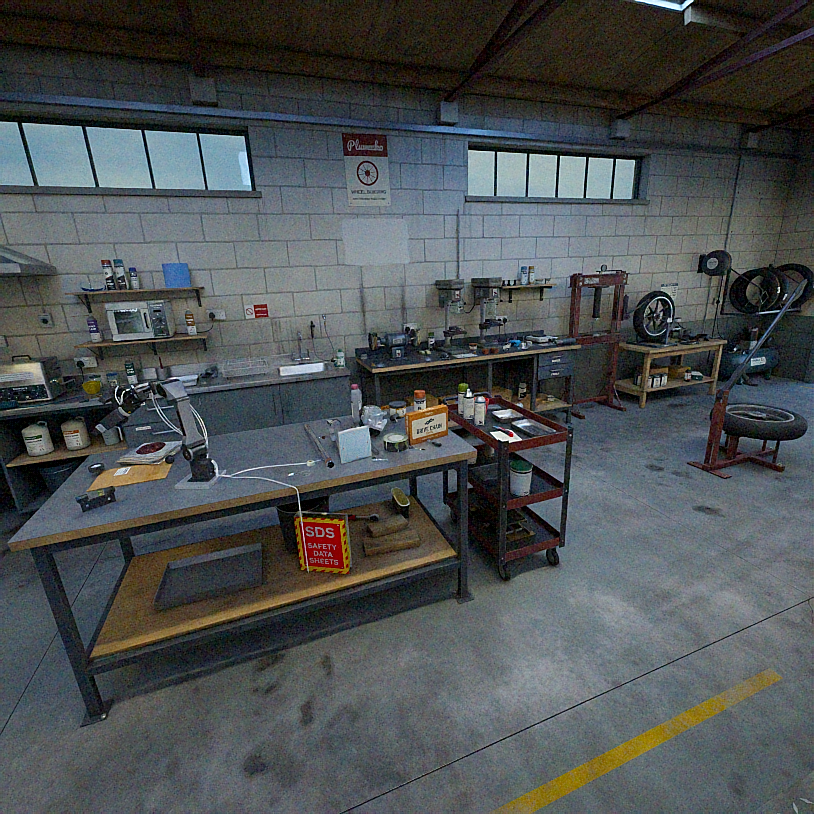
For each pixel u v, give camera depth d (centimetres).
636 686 170.9
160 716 167.5
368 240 398.6
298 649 195.2
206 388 325.5
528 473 223.8
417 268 422.6
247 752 153.3
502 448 206.3
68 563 264.5
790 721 155.4
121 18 273.9
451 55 341.6
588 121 445.8
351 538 234.1
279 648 196.2
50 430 348.2
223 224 354.5
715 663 179.2
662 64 382.8
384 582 201.7
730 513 285.7
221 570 212.2
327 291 398.1
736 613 204.2
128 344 353.1
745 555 244.3
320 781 143.4
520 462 231.2
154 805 138.8
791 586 219.6
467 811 133.6
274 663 188.6
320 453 194.9
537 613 209.6
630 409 502.8
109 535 152.8
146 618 183.9
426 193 406.5
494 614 210.2
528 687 172.5
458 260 432.8
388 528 235.1
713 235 548.5
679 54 371.1
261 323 385.1
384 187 390.9
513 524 257.9
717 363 530.4
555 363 435.7
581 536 268.3
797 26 350.9
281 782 143.6
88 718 167.4
